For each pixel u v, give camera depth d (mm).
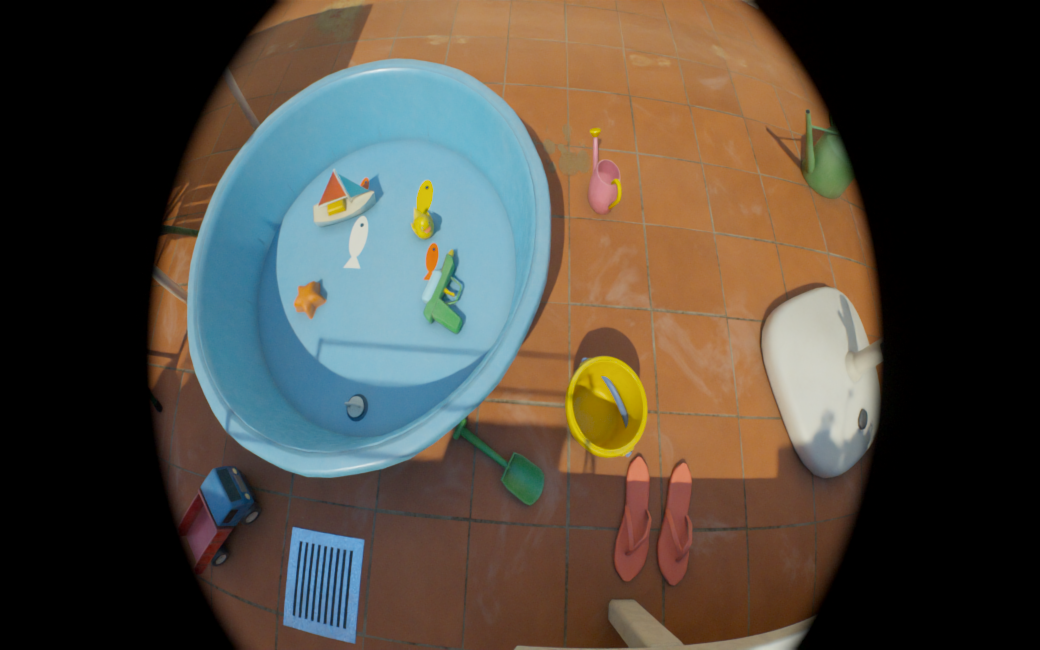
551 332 895
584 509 779
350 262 931
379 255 938
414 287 912
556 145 1067
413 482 790
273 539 744
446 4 1286
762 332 888
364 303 898
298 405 822
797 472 799
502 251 945
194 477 773
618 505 781
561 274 941
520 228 874
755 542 755
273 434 625
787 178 1064
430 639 699
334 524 760
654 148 1074
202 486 656
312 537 747
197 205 1013
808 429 767
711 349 888
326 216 932
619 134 1086
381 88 923
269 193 908
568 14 1271
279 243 950
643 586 733
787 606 708
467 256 940
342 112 942
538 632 707
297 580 719
